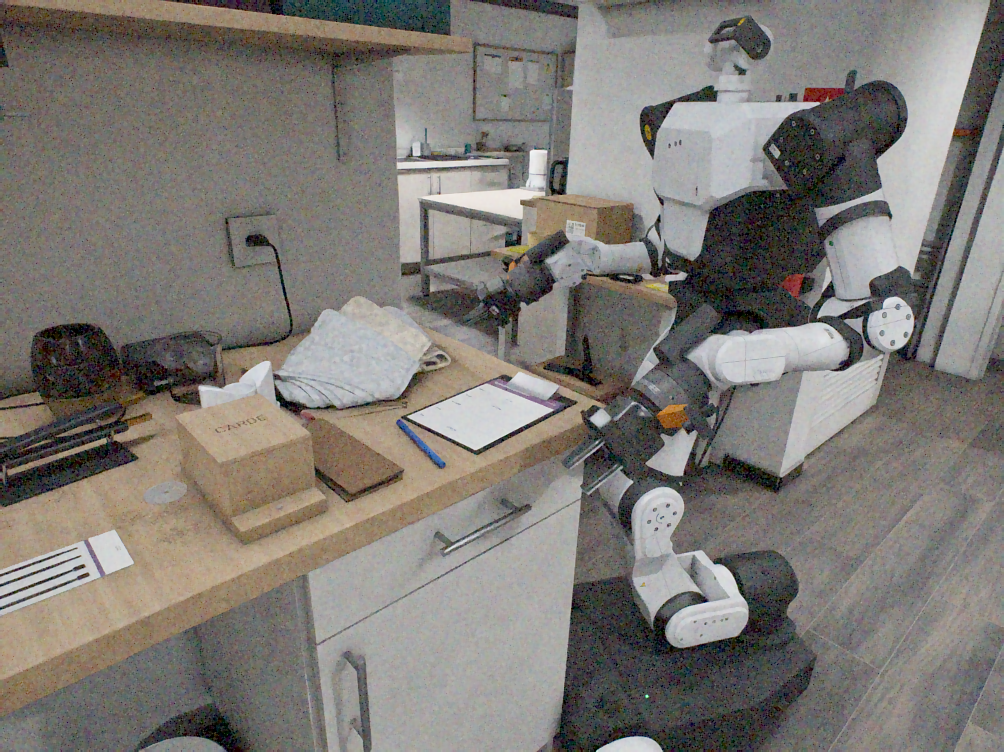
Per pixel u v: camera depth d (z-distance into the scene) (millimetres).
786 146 910
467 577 994
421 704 1013
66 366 876
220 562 665
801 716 1558
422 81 5520
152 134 1038
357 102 1259
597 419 833
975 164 3439
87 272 1035
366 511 756
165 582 635
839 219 897
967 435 2988
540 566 1128
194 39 1016
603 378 2736
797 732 1517
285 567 688
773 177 992
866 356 937
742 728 1402
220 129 1105
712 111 1030
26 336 1005
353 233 1341
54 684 557
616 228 2578
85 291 1041
